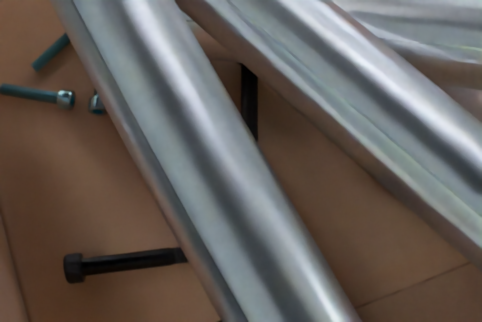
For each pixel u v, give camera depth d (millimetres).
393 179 285
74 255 350
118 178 375
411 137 278
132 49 274
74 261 347
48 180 375
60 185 374
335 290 263
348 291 355
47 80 394
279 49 295
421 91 285
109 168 377
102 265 350
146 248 363
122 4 278
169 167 266
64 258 349
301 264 259
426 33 316
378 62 289
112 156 379
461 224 273
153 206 370
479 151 275
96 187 374
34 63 391
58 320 350
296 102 300
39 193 373
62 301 353
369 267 359
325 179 374
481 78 316
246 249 257
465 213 272
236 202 261
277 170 376
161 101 269
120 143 382
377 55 291
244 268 256
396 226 366
